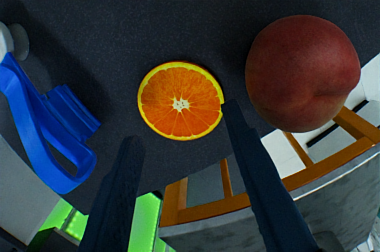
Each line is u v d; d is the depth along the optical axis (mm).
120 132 152
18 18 111
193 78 148
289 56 93
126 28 136
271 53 100
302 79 91
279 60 96
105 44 135
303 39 95
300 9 159
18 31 114
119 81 143
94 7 127
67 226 480
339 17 167
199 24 146
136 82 146
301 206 208
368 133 259
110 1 129
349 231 273
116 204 64
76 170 150
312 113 97
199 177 1249
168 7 139
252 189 59
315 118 98
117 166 84
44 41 122
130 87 146
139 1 134
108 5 130
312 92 95
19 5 110
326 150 1171
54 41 124
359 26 174
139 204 958
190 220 204
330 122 1356
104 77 140
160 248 1092
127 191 75
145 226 861
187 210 222
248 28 154
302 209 211
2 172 363
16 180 396
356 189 228
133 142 106
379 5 174
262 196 54
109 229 51
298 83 91
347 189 222
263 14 154
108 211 58
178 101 150
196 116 155
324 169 232
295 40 96
